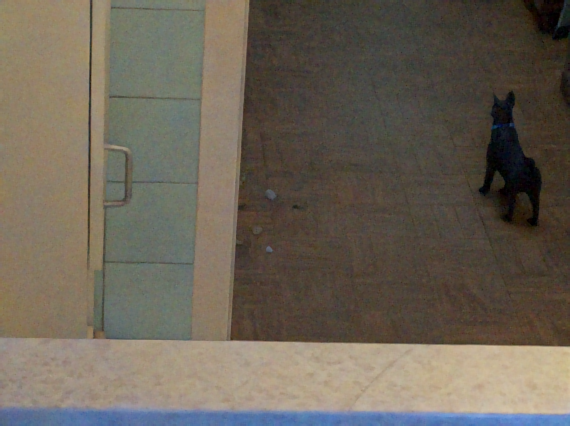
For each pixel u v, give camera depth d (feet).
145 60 8.789
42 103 7.313
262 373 2.248
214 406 2.172
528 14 21.788
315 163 17.481
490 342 14.560
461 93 19.356
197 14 8.691
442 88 19.449
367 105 18.885
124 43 8.737
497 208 16.832
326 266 15.566
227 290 9.460
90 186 7.523
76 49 7.208
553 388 2.260
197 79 8.859
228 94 8.904
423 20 21.360
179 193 9.164
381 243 16.027
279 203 16.629
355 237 16.102
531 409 2.212
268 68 19.652
